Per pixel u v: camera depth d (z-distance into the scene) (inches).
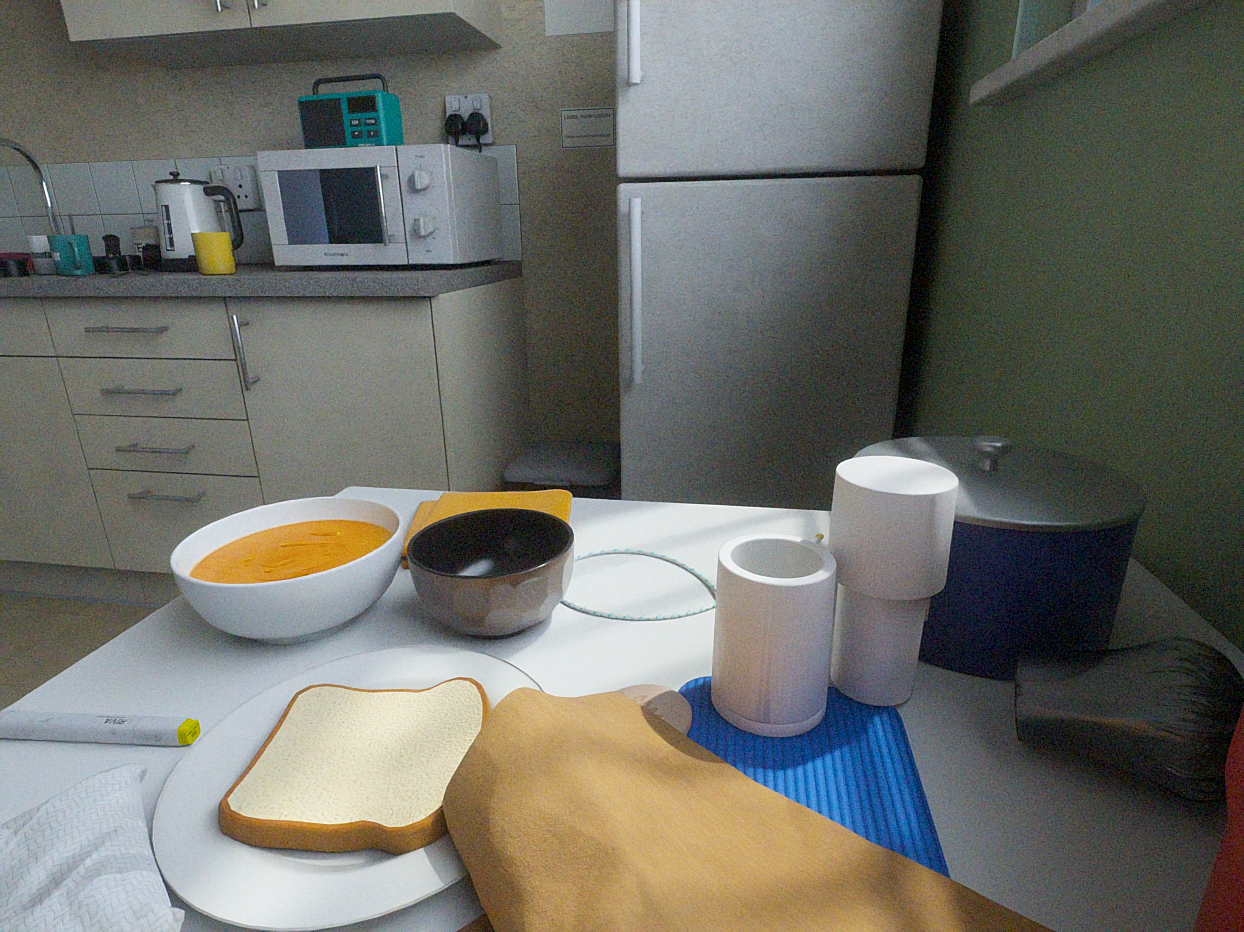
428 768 13.34
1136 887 11.46
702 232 51.71
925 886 11.18
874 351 52.19
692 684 16.50
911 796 13.16
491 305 69.79
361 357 60.85
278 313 60.95
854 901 10.75
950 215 47.53
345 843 12.10
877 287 50.74
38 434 70.01
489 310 69.31
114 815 11.65
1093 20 24.96
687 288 53.20
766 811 12.70
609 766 11.59
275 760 13.55
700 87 48.68
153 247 73.13
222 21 64.01
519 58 72.38
